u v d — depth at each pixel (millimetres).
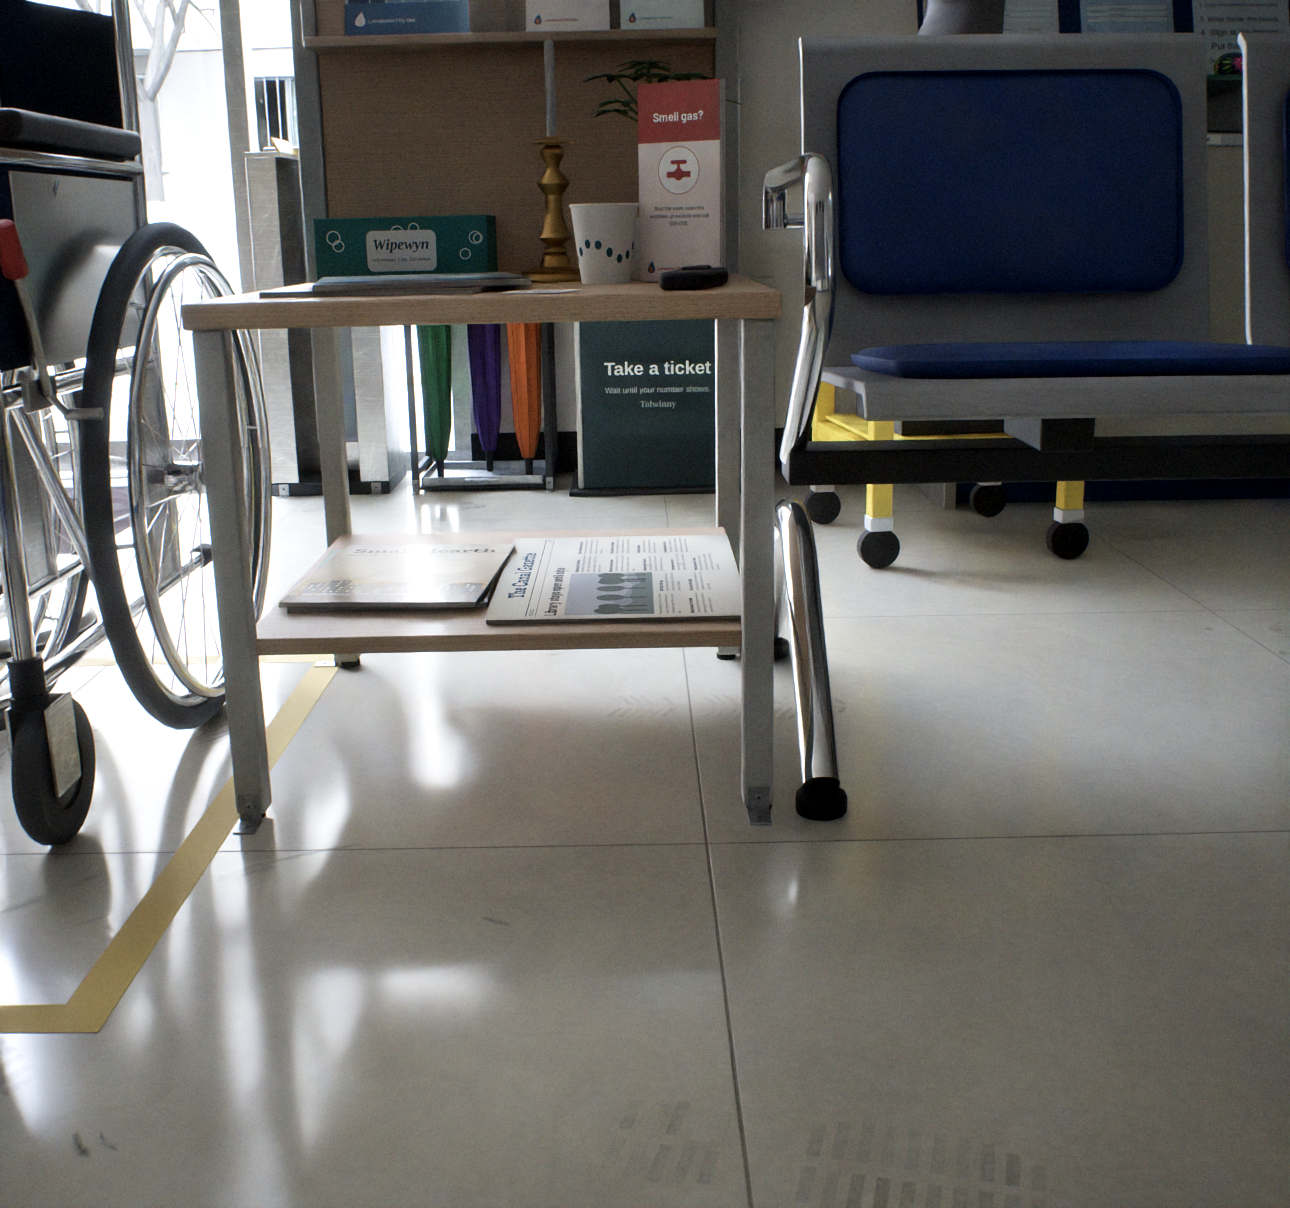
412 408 3176
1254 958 1123
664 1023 1050
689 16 1672
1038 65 1760
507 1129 928
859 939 1169
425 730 1680
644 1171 884
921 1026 1039
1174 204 1750
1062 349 1394
